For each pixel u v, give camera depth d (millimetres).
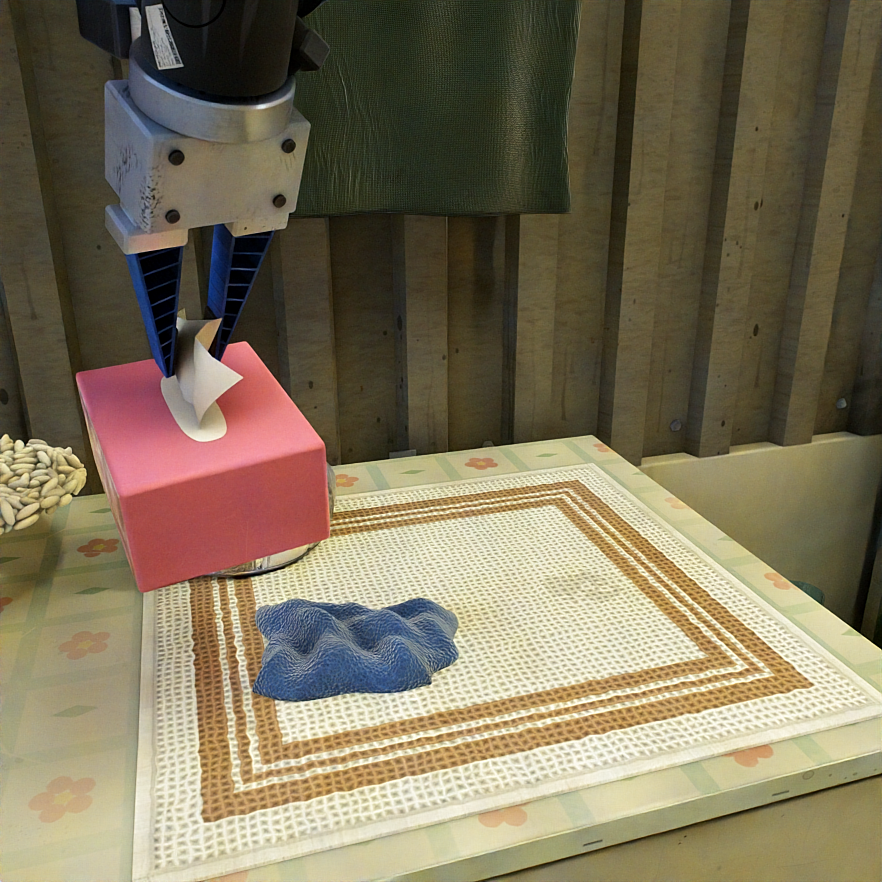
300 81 682
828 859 523
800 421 1094
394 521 765
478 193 758
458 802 453
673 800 458
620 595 646
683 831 473
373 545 723
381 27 689
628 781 470
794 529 1156
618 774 472
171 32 303
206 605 636
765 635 596
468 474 870
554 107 758
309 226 827
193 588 659
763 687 542
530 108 755
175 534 397
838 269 1029
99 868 418
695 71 912
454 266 908
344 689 535
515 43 720
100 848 429
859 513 1182
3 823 445
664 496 818
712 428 1056
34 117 737
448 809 449
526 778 469
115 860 422
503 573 678
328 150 709
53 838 435
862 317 1093
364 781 468
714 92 926
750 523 1129
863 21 925
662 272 984
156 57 313
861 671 561
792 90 953
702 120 933
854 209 1032
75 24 732
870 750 493
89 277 805
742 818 484
